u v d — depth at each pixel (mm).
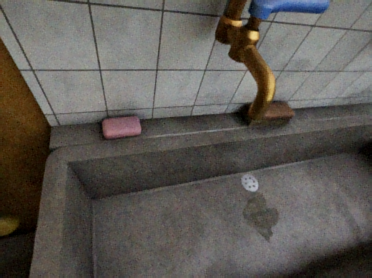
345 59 516
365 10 404
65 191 364
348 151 890
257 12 232
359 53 511
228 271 520
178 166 545
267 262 552
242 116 582
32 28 277
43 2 257
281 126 589
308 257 581
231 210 625
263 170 744
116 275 470
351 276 455
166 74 405
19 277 891
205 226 580
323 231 640
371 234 667
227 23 287
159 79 411
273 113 546
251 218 621
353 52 501
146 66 377
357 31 446
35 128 442
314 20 391
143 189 605
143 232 539
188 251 531
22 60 308
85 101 407
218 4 317
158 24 318
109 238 514
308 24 395
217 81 460
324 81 573
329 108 700
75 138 432
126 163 461
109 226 531
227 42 309
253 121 545
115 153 429
